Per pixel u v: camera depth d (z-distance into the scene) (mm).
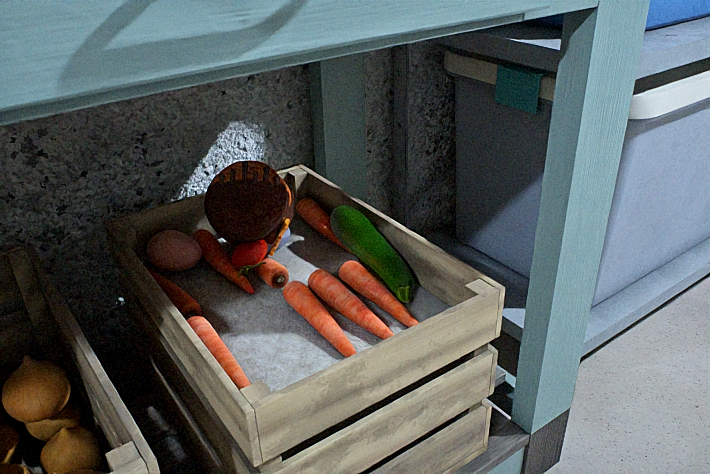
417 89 1246
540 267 751
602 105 650
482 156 1208
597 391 1100
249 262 835
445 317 664
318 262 894
